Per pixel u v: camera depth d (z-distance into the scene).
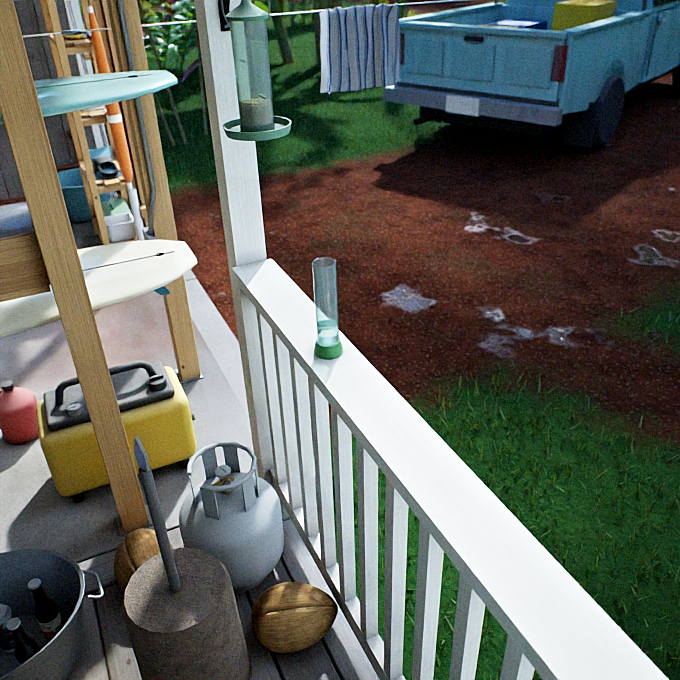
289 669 1.814
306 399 1.742
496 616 0.914
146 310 3.603
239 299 1.919
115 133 3.676
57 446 2.209
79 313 1.807
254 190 1.762
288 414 1.911
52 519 2.313
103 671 1.822
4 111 1.500
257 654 1.855
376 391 1.325
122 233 4.114
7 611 1.818
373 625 1.695
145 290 2.032
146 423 2.323
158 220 2.606
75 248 1.719
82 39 3.593
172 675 1.572
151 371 2.379
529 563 0.955
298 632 1.786
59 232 1.682
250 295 1.726
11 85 1.482
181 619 1.532
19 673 1.610
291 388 1.869
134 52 2.284
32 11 4.421
